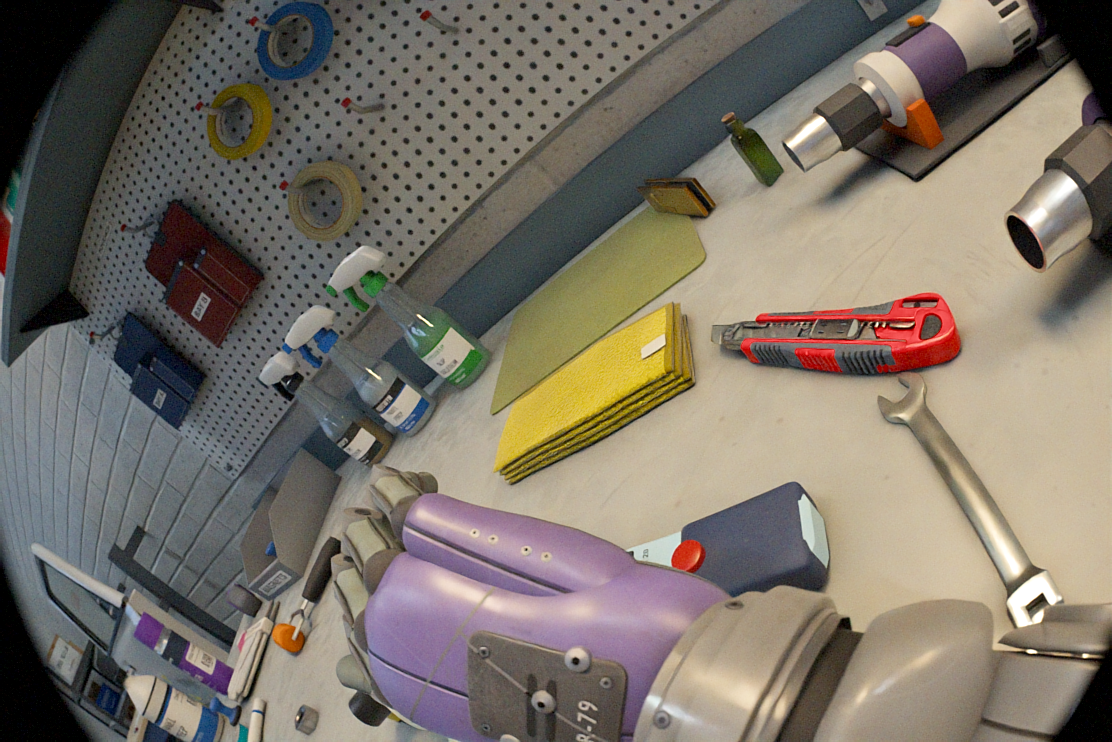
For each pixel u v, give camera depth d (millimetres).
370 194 728
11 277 519
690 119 661
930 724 63
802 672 83
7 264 503
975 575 161
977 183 278
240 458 1046
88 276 767
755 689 81
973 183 281
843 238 362
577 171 730
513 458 460
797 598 100
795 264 388
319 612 629
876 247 328
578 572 122
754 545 228
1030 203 159
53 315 723
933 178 318
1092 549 120
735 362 370
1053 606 66
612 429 421
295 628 598
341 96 637
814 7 547
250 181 700
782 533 221
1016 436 179
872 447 243
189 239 718
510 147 695
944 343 225
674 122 665
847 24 555
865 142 401
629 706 105
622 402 405
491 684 116
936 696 65
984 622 70
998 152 273
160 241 710
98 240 725
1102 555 114
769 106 643
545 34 601
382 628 132
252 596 864
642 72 644
